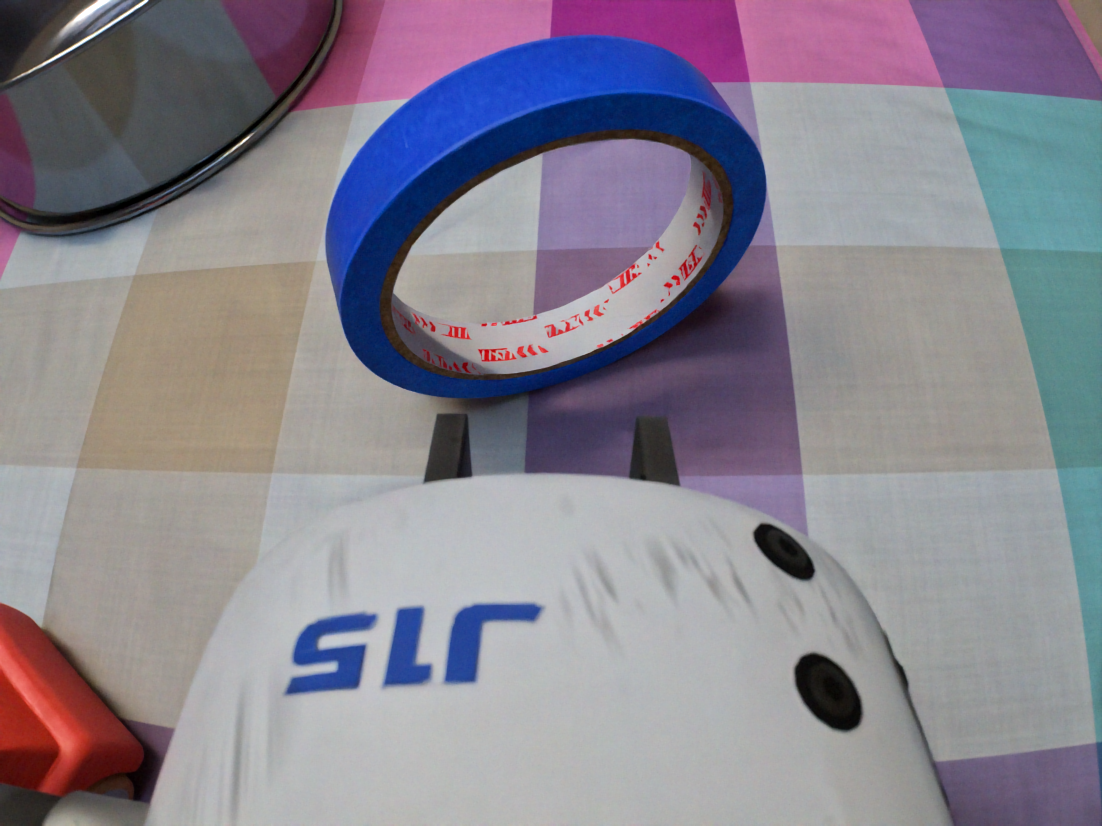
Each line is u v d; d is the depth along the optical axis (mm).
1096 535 165
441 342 176
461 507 62
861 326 197
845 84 237
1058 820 138
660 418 96
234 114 240
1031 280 198
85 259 241
